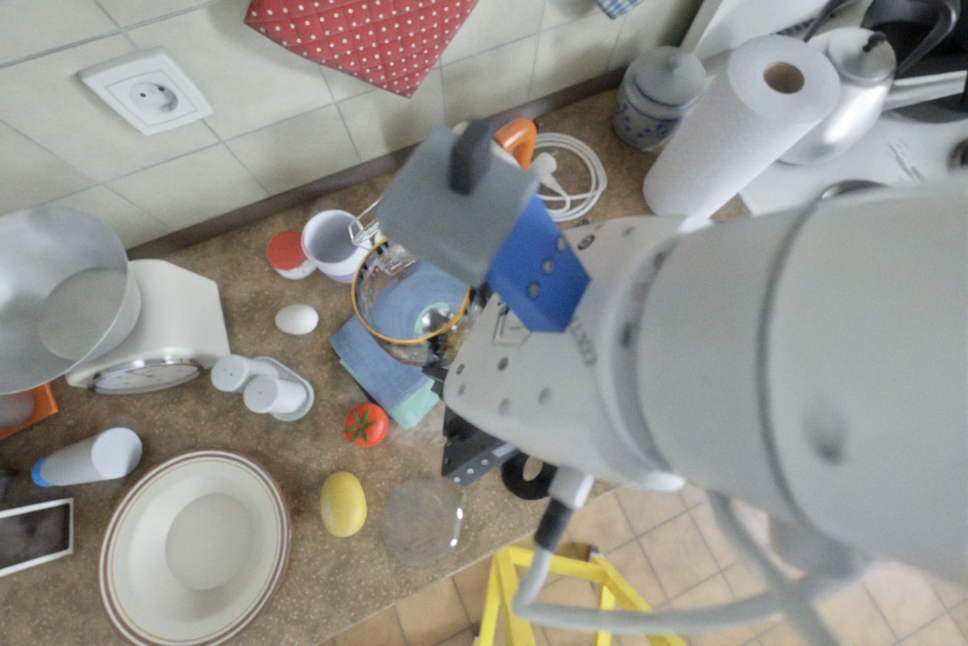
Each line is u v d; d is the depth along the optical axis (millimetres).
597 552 1248
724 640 1242
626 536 1317
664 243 115
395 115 584
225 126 486
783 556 102
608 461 110
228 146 513
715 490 95
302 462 543
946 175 68
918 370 54
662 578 1286
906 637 1251
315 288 610
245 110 478
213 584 497
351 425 517
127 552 484
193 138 483
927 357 54
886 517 61
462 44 523
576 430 112
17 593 498
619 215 651
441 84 568
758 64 447
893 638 1250
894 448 57
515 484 531
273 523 493
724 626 102
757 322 73
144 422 555
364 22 402
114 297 457
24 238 425
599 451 109
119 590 471
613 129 696
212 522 515
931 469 54
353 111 546
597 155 681
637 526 1325
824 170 683
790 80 458
